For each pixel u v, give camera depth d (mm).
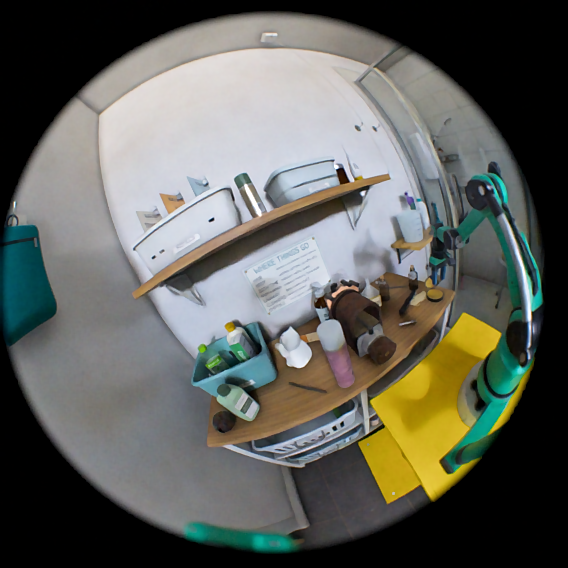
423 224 588
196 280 530
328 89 382
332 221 567
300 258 577
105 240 347
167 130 351
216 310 569
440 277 356
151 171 393
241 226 325
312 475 444
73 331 154
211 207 321
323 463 503
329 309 439
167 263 340
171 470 145
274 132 439
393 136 493
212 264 528
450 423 81
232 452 375
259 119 412
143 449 141
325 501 237
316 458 506
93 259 279
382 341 302
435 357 225
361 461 413
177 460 188
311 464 523
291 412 315
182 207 300
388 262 667
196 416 386
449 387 143
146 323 435
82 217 238
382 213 599
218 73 275
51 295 94
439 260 310
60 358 91
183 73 221
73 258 199
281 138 451
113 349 255
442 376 176
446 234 219
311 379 389
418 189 591
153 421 232
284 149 466
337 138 478
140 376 295
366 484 251
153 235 310
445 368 184
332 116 441
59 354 93
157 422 241
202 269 525
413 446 100
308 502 259
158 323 499
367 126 471
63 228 160
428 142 331
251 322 606
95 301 254
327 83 365
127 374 257
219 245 327
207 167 439
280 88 365
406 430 140
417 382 212
